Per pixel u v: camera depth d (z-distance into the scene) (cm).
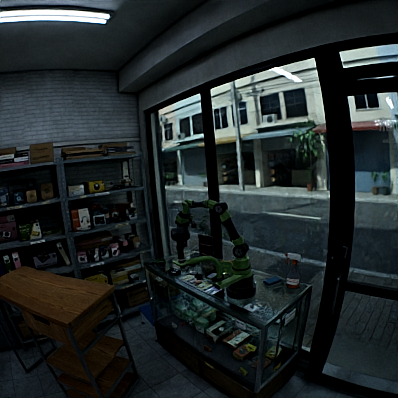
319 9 106.3
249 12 123.3
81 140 257.1
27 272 162.6
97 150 228.8
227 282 123.3
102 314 137.3
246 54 160.6
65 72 234.3
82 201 262.4
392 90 84.5
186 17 165.2
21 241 189.0
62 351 134.7
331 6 99.1
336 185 120.1
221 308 125.3
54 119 234.3
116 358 159.4
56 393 126.9
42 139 228.0
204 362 147.9
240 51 164.1
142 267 302.7
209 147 212.1
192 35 164.0
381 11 75.1
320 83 125.2
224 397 137.2
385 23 76.7
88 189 233.8
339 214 120.5
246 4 120.3
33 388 124.1
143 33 190.2
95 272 245.2
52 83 226.6
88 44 190.1
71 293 135.1
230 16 132.5
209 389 147.8
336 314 124.5
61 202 207.3
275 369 120.0
